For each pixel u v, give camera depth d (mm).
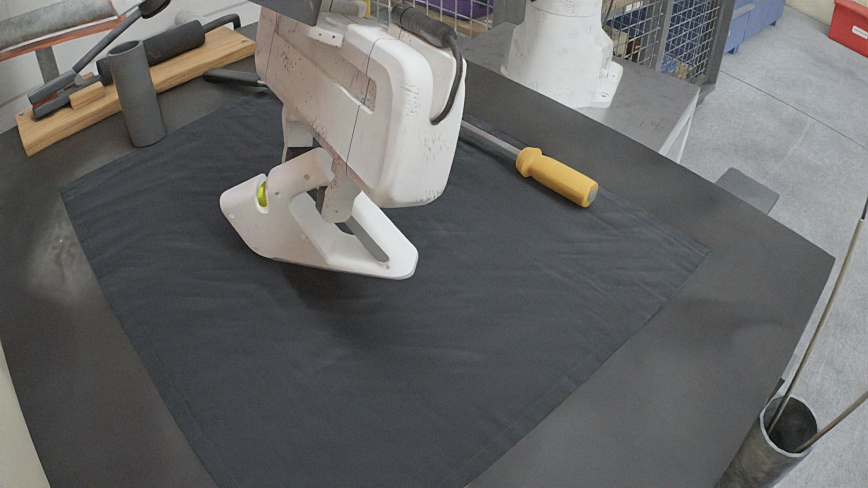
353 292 384
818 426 354
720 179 497
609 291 386
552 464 292
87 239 418
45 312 359
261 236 392
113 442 288
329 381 330
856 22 3086
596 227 436
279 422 308
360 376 334
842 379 1252
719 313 371
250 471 283
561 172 448
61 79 539
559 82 805
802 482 1044
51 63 782
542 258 410
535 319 368
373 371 337
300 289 385
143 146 523
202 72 633
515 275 397
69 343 340
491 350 349
